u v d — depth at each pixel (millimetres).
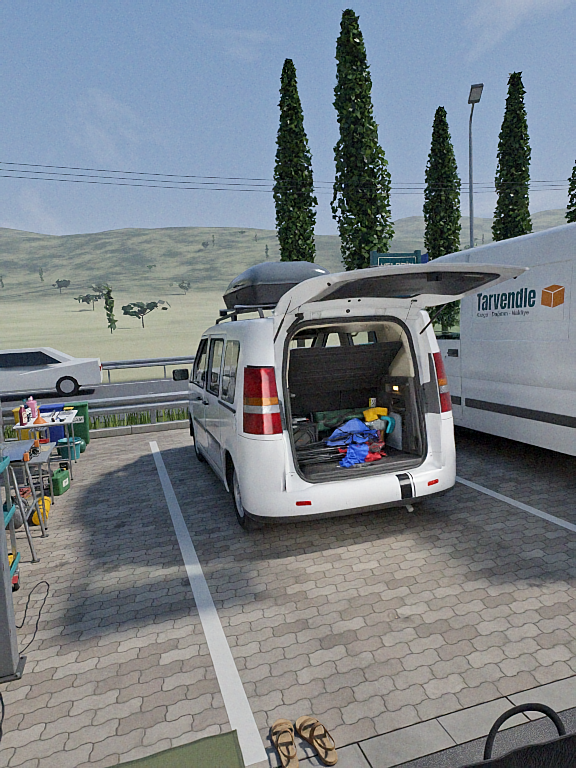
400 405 4346
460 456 6253
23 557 4090
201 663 2655
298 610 3086
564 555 3598
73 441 7026
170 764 2053
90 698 2457
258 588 3372
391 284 2983
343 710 2281
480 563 3543
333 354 4097
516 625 2827
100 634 2970
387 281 2913
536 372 5075
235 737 2162
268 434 3675
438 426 4070
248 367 3769
